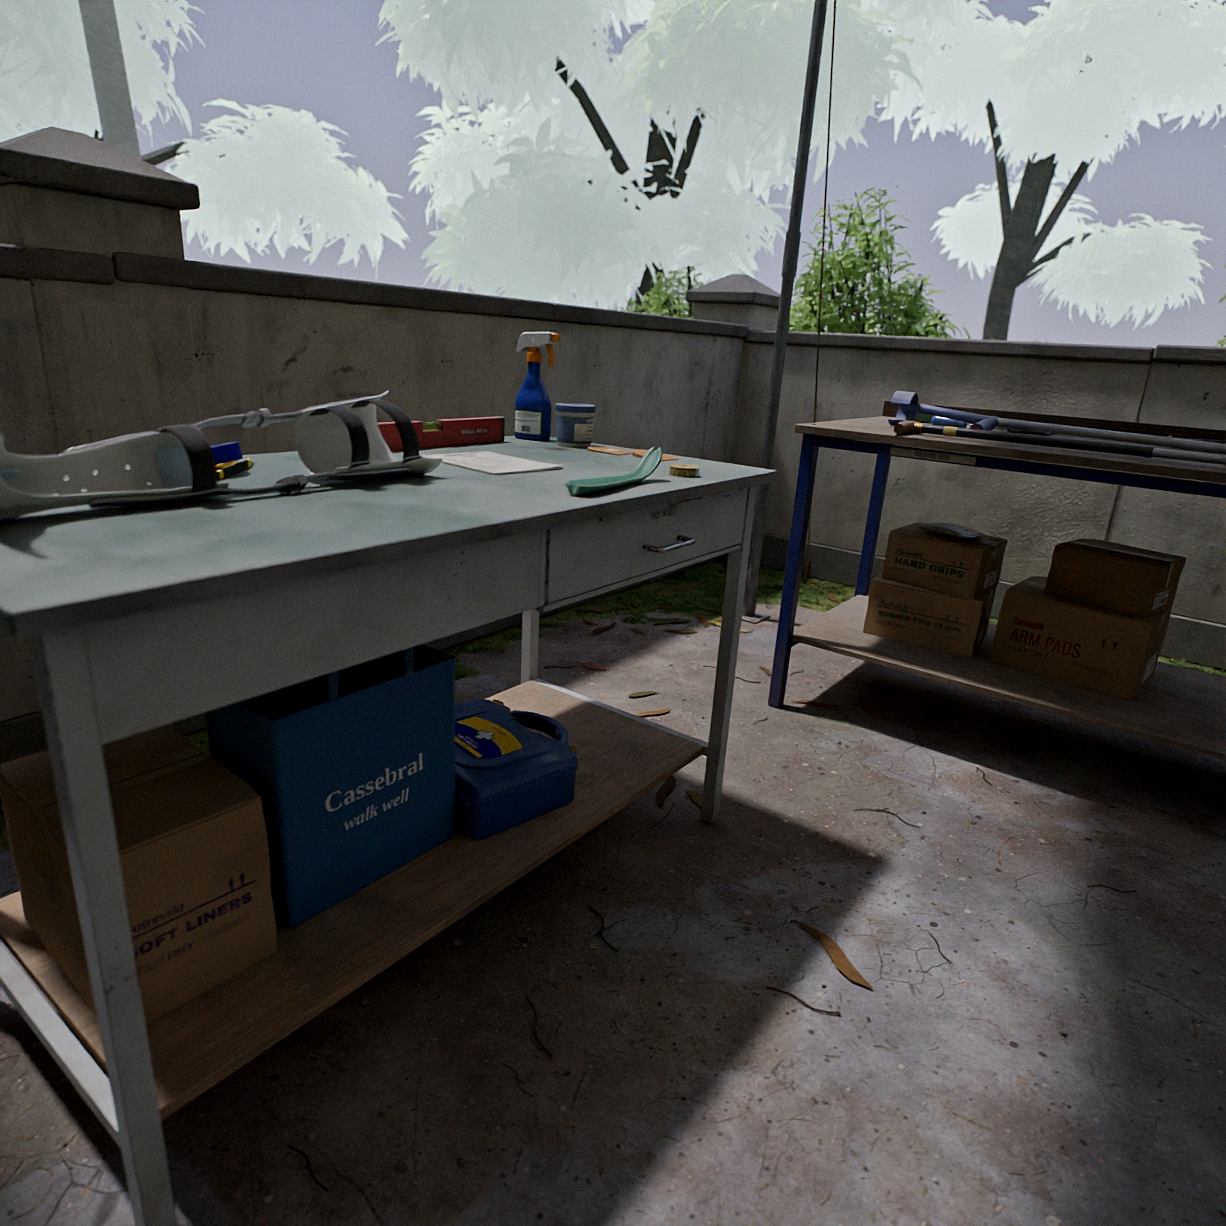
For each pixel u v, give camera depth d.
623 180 13.287
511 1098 1.089
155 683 0.711
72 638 0.645
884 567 2.312
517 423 1.759
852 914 1.490
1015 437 1.860
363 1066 1.123
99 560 0.717
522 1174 0.991
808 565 3.629
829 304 5.422
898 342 3.262
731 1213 0.961
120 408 1.692
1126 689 1.977
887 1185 1.004
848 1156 1.038
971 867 1.651
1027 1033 1.247
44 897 1.001
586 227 12.231
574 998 1.261
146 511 0.907
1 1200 0.926
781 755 2.065
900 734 2.221
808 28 11.884
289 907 1.107
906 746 2.153
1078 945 1.445
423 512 0.988
